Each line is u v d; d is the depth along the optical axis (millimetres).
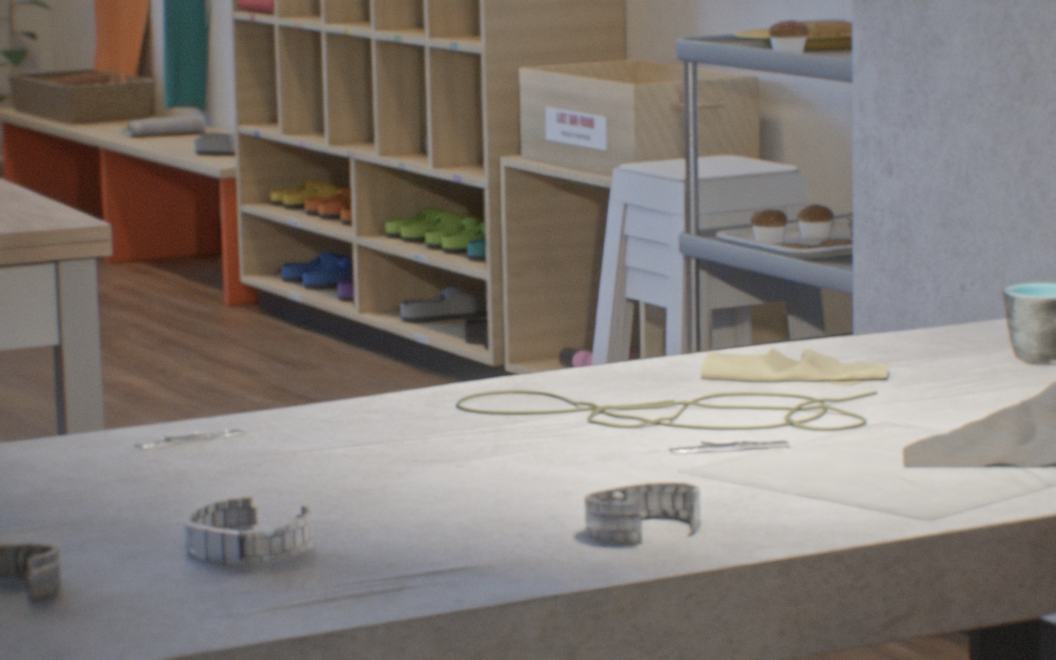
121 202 8976
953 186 4708
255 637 2210
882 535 2468
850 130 6135
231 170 8112
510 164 6671
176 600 2317
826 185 6232
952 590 2487
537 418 2947
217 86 9052
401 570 2390
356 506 2608
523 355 6792
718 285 5829
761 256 5426
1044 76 4480
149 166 9001
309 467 2762
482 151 7080
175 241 9075
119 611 2290
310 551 2458
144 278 8703
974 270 4682
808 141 6274
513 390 3074
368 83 7548
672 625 2361
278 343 7634
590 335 6867
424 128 7319
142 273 8795
